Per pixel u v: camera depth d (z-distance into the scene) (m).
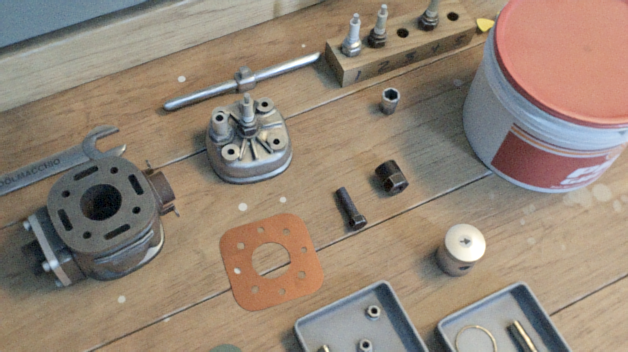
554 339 0.665
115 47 0.779
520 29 0.688
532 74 0.660
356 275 0.701
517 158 0.721
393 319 0.675
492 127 0.723
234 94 0.807
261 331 0.669
